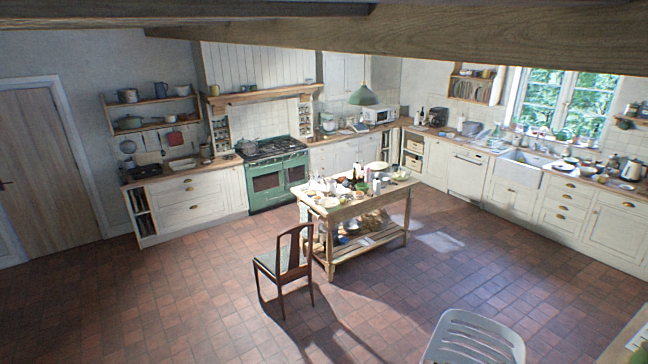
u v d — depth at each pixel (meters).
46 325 3.172
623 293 3.398
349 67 5.271
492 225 4.583
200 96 4.464
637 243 3.490
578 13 0.492
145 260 4.037
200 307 3.339
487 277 3.650
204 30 1.999
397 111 6.148
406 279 3.647
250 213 4.944
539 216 4.261
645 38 0.440
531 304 3.290
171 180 4.112
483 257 3.963
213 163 4.388
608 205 3.614
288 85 4.685
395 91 6.417
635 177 3.610
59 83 3.654
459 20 0.648
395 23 0.781
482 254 4.014
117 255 4.138
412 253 4.058
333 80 5.200
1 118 3.505
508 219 4.681
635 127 3.714
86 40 3.664
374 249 4.146
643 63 0.448
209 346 2.928
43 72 3.561
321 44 1.046
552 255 3.971
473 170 4.883
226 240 4.384
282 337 2.997
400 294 3.446
